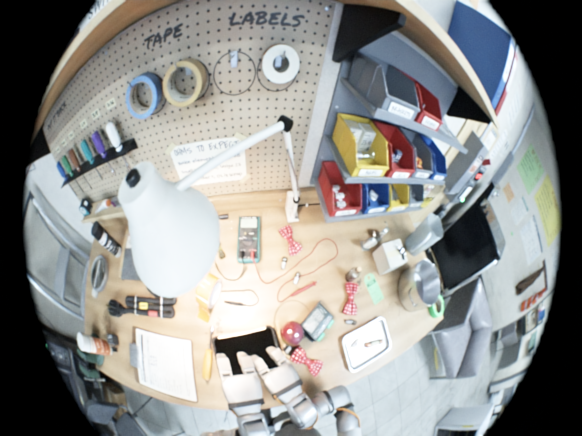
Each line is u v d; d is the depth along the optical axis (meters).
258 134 0.262
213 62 0.295
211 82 0.333
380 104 0.294
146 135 0.365
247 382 0.265
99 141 0.250
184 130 0.409
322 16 0.250
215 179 0.590
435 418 0.679
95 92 0.159
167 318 0.474
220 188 0.633
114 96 0.218
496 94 0.135
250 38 0.274
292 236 0.727
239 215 0.739
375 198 0.690
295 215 0.766
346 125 0.444
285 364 0.351
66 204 0.317
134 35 0.136
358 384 1.089
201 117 0.399
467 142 0.610
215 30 0.234
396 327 0.575
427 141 0.603
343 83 0.389
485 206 1.033
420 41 0.218
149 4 0.074
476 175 0.785
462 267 1.238
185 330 0.473
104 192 0.424
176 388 0.345
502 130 0.520
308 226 0.762
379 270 0.687
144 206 0.126
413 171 0.481
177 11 0.156
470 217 1.145
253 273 0.628
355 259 0.714
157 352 0.392
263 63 0.295
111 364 0.260
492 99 0.157
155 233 0.144
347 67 0.372
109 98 0.210
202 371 0.398
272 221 0.748
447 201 1.286
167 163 0.472
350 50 0.277
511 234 1.036
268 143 0.529
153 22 0.144
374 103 0.311
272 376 0.318
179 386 0.353
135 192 0.119
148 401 0.571
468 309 0.803
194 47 0.247
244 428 0.179
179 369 0.389
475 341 0.725
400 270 0.713
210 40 0.249
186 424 0.655
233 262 0.635
